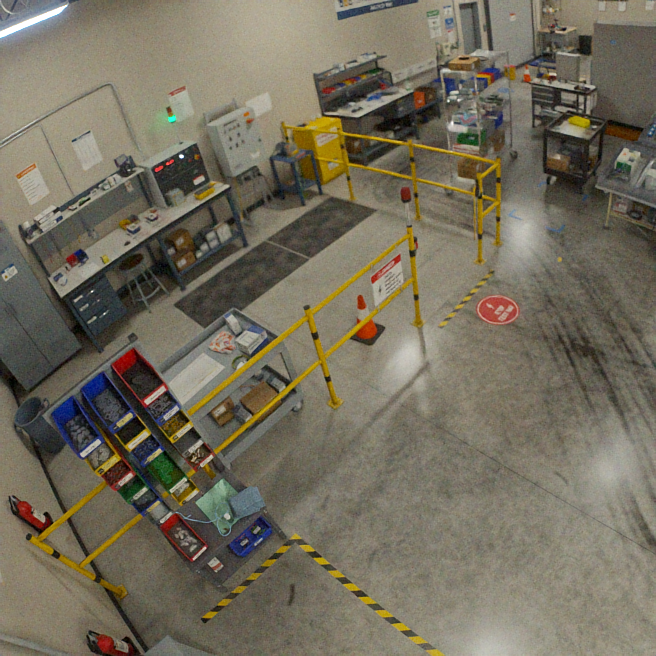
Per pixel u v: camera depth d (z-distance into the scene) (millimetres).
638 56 5493
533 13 10004
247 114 5544
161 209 5379
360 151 7055
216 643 2545
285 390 3301
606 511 2581
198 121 5493
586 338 3685
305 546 2977
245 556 2832
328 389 3697
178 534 2567
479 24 8588
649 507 2483
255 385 3902
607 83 6192
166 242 5664
